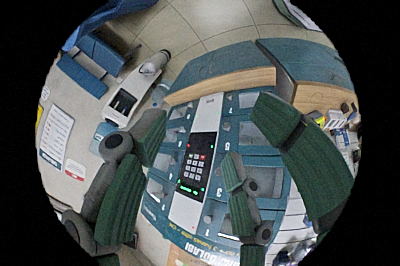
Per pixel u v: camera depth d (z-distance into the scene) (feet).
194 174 1.180
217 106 1.510
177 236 0.868
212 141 1.268
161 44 2.416
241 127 1.441
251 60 1.143
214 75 1.445
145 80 3.037
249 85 1.303
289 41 0.797
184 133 1.643
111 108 2.103
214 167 1.099
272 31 1.059
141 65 2.751
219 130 1.292
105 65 1.823
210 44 2.299
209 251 0.582
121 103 2.619
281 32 0.900
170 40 2.263
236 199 0.166
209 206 0.899
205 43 2.294
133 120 3.754
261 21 0.918
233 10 0.898
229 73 1.244
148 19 1.257
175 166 1.426
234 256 0.419
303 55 0.545
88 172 1.835
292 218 0.653
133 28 1.456
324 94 0.375
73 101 1.251
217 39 2.062
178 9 1.052
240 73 1.158
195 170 1.199
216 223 0.754
